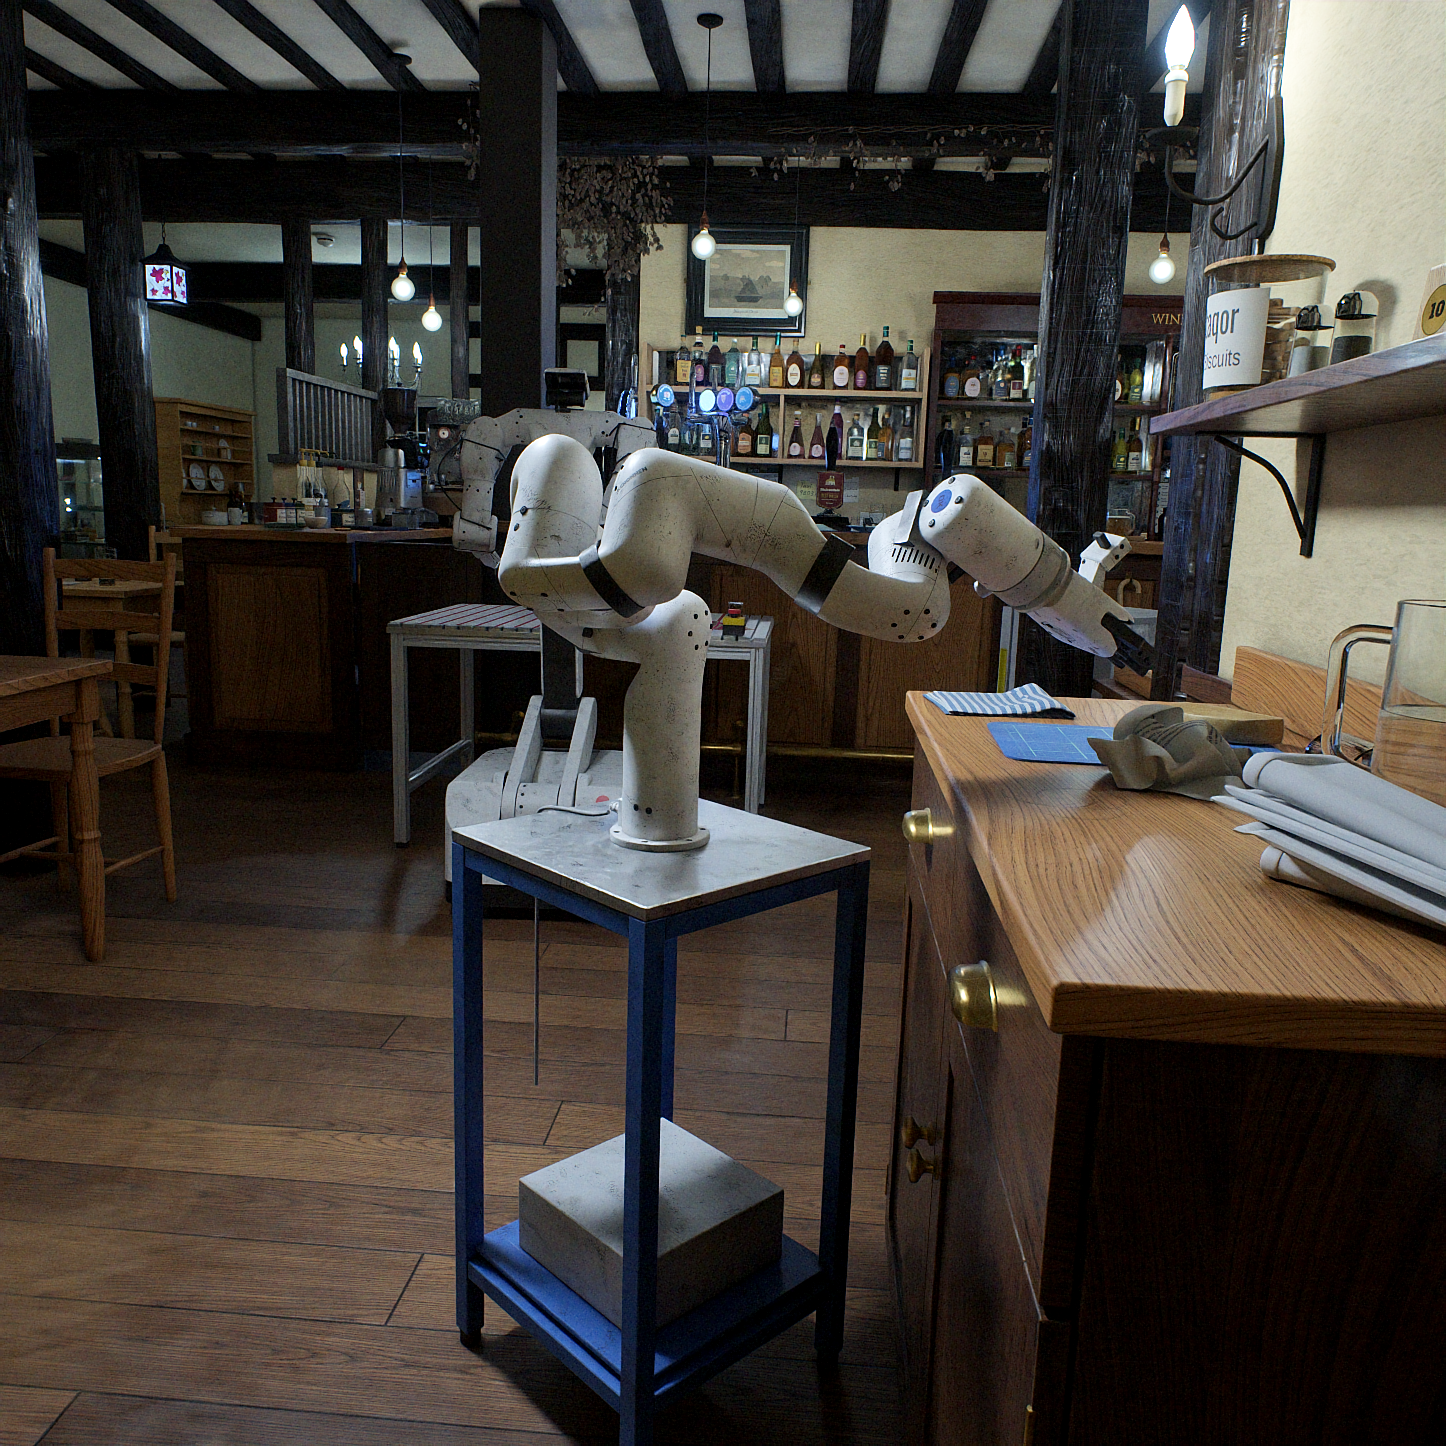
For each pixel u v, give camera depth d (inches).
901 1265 60.13
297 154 256.19
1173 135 62.83
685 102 209.49
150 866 143.41
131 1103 87.60
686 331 255.60
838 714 190.24
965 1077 39.29
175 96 216.94
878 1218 76.28
